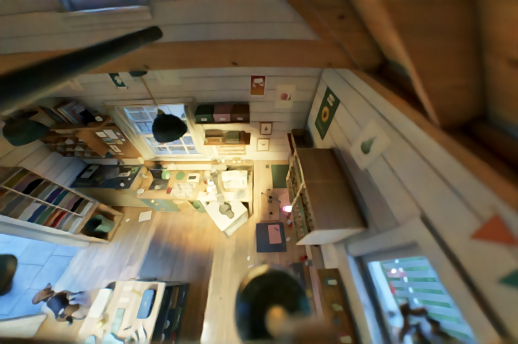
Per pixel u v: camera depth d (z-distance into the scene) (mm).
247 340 393
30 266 2125
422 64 322
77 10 1027
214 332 1733
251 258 2286
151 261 2235
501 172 350
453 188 443
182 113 3612
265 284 463
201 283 2067
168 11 1028
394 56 670
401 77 685
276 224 1772
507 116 362
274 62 837
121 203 2651
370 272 843
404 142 604
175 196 2197
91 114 1654
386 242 673
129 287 1372
